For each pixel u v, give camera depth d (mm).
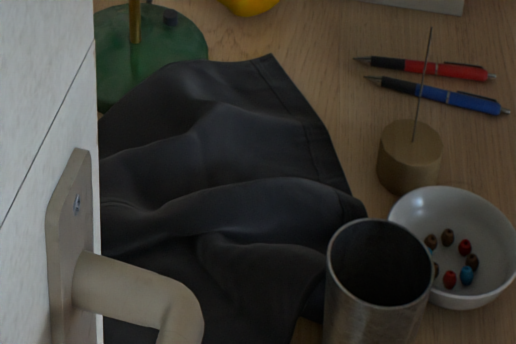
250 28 1066
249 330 802
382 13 1066
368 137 943
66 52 402
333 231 852
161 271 845
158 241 864
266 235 861
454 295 771
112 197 874
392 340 692
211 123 910
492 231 829
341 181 901
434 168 875
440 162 887
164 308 425
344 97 983
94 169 465
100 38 1038
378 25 1053
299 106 972
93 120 451
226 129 923
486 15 1050
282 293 777
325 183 901
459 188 844
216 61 1011
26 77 365
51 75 389
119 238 845
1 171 357
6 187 364
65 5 392
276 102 978
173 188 880
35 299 415
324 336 740
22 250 391
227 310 818
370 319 683
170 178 883
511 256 802
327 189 867
